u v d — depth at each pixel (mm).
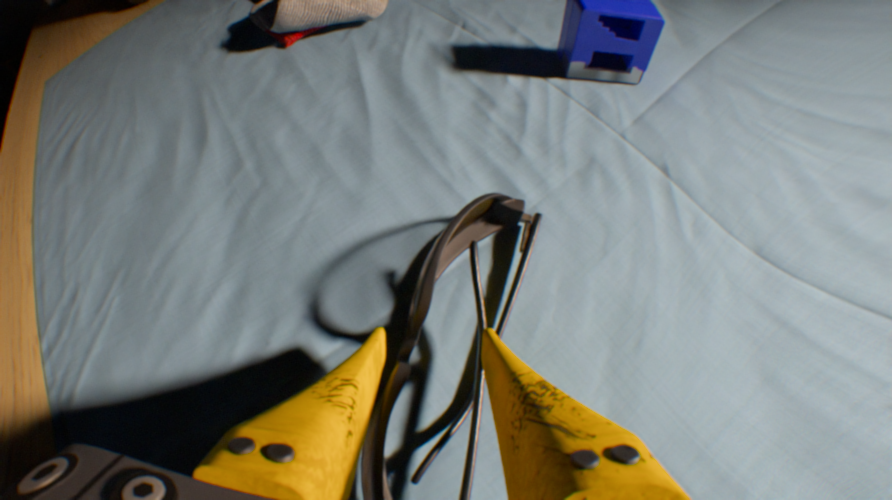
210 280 174
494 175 180
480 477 114
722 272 131
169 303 171
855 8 204
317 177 196
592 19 169
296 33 261
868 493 95
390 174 190
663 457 102
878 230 130
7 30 1740
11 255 212
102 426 141
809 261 127
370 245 171
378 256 168
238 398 143
